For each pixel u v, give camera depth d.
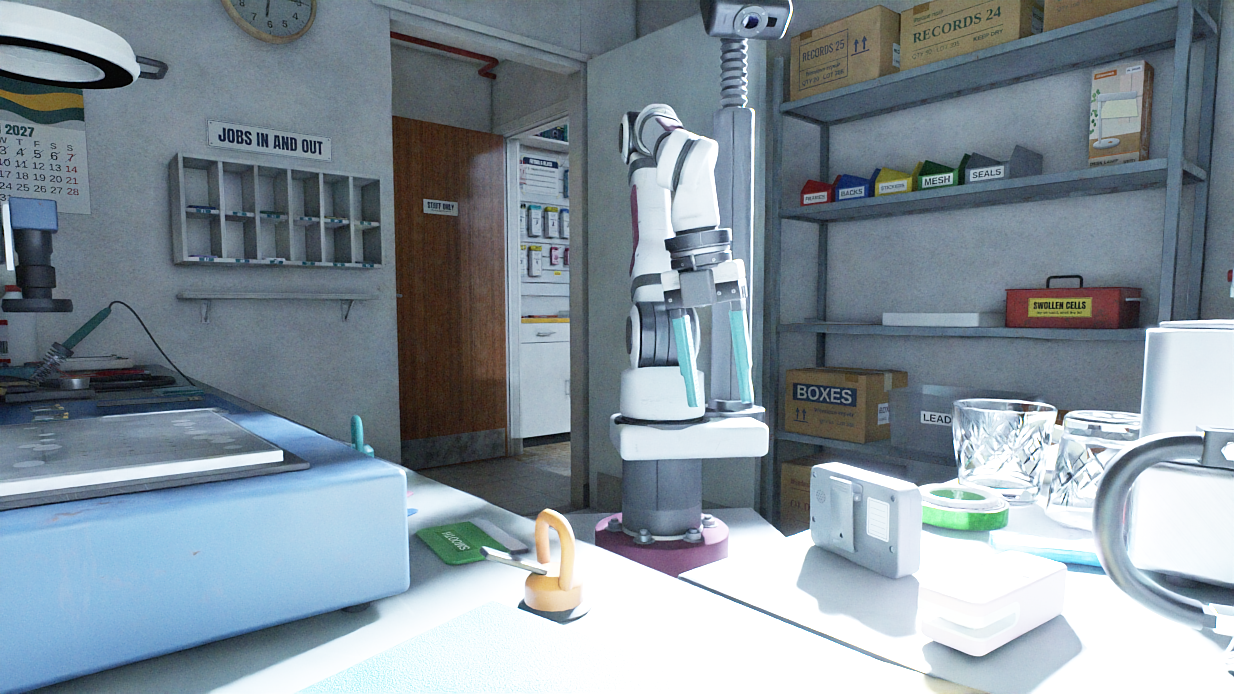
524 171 5.092
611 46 3.295
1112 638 0.343
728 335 0.897
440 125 4.093
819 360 2.670
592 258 3.214
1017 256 2.127
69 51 0.708
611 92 3.047
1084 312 1.772
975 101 2.195
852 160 2.540
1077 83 1.976
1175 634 0.347
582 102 3.210
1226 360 0.375
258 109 2.359
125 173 2.137
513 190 4.495
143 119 2.156
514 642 0.237
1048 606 0.356
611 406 3.173
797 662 0.319
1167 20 1.668
